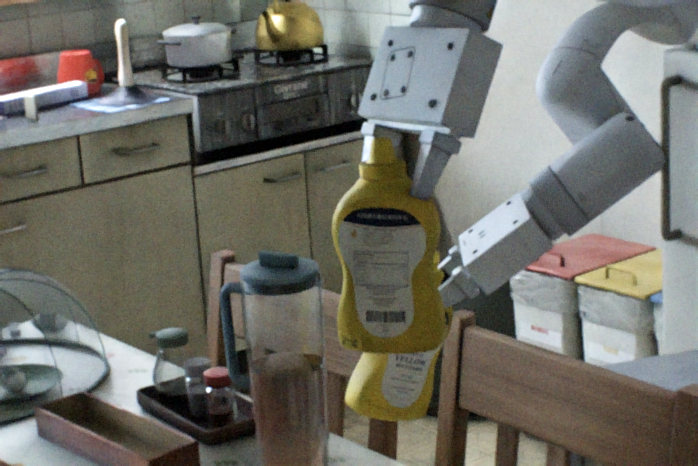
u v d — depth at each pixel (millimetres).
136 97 3713
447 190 4134
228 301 1733
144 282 3750
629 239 3642
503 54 3847
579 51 1569
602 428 1634
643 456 1589
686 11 1626
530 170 3861
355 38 4298
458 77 1257
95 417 1913
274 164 3948
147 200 3715
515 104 3852
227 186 3863
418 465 3420
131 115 3626
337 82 4087
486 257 1529
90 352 2045
